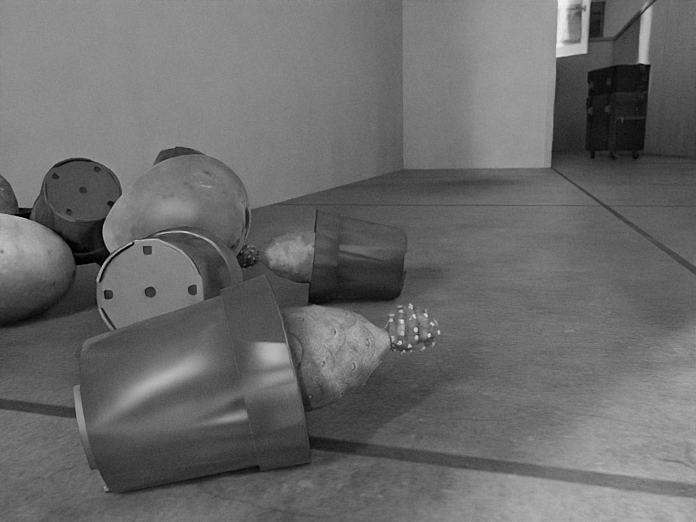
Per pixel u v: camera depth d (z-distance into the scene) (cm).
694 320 51.8
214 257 44.9
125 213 52.2
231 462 26.8
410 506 26.4
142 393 25.1
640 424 33.3
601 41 772.7
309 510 26.3
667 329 49.5
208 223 51.3
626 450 30.6
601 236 97.1
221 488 28.1
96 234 61.9
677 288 62.8
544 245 90.3
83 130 92.7
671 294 60.4
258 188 157.5
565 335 48.7
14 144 80.0
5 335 52.7
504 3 330.4
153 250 40.1
